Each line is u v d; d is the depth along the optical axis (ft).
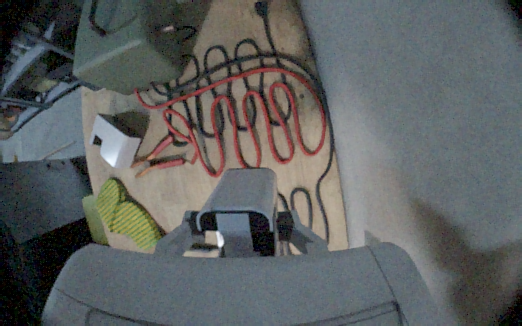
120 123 1.193
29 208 1.815
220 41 1.262
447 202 0.434
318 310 0.229
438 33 0.333
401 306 0.220
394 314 0.216
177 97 1.270
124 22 0.697
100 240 2.196
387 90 0.633
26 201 1.850
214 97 1.258
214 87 1.277
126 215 1.239
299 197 1.330
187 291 0.237
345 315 0.222
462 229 0.373
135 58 0.821
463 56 0.288
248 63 1.277
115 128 1.065
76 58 0.691
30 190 2.107
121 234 1.271
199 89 1.273
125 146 1.084
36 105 3.392
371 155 0.863
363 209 1.046
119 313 0.177
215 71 1.229
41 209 2.048
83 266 0.217
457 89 0.338
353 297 0.245
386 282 0.264
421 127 0.506
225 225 0.368
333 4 0.793
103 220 1.190
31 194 2.066
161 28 0.812
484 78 0.252
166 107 1.270
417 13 0.369
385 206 0.803
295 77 1.262
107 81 0.917
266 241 0.492
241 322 0.208
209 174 1.269
